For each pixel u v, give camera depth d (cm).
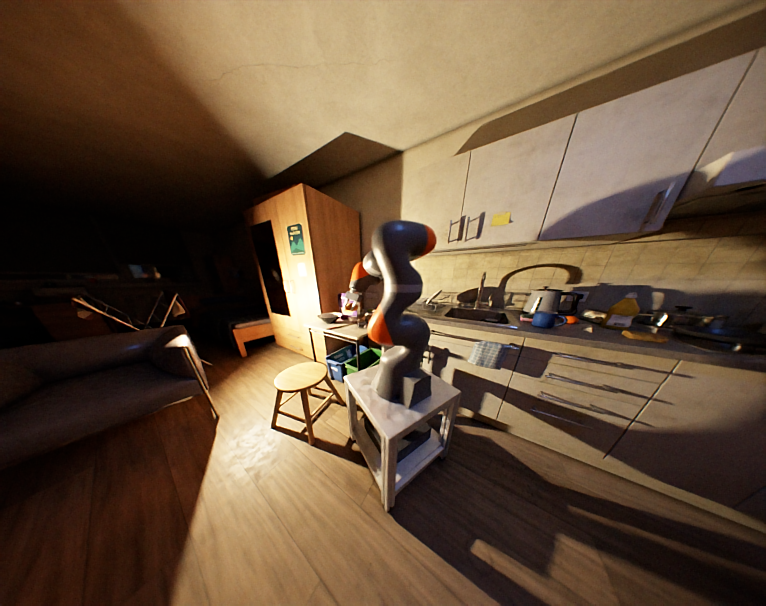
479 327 79.1
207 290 379.8
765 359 46.6
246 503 66.0
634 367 59.0
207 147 122.4
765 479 51.7
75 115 98.5
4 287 216.2
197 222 290.8
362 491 69.9
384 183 139.6
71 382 83.0
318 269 131.7
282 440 91.6
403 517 62.4
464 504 66.0
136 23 62.6
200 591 47.5
